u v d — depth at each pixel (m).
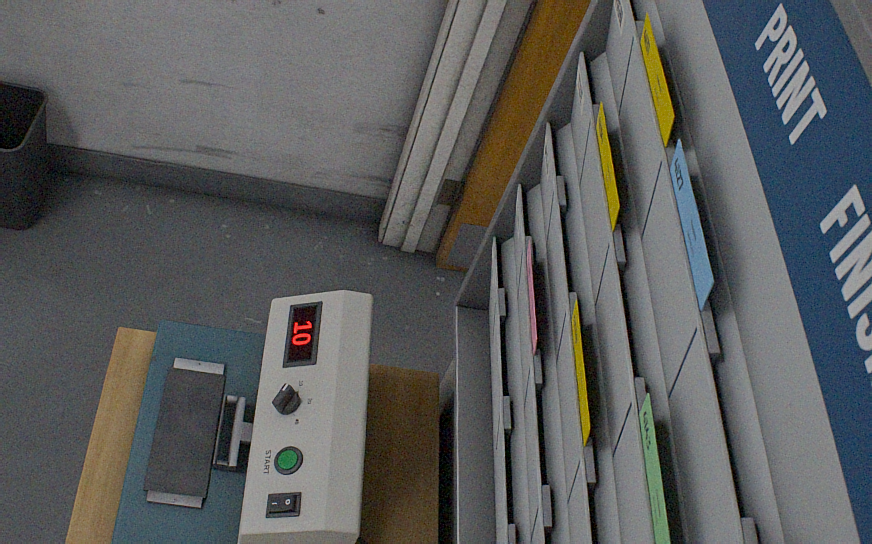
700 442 0.424
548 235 0.740
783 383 0.367
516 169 0.802
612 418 0.554
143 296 2.030
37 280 1.983
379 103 2.015
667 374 0.493
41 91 1.925
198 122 2.066
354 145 2.124
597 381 0.594
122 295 2.018
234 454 0.961
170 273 2.087
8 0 1.779
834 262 0.326
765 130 0.390
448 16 1.733
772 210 0.375
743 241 0.421
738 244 0.428
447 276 2.290
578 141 0.700
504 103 1.832
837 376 0.313
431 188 2.109
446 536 1.140
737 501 0.391
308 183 2.234
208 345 1.058
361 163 2.174
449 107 1.916
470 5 1.701
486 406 0.897
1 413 1.772
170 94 1.995
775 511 0.371
